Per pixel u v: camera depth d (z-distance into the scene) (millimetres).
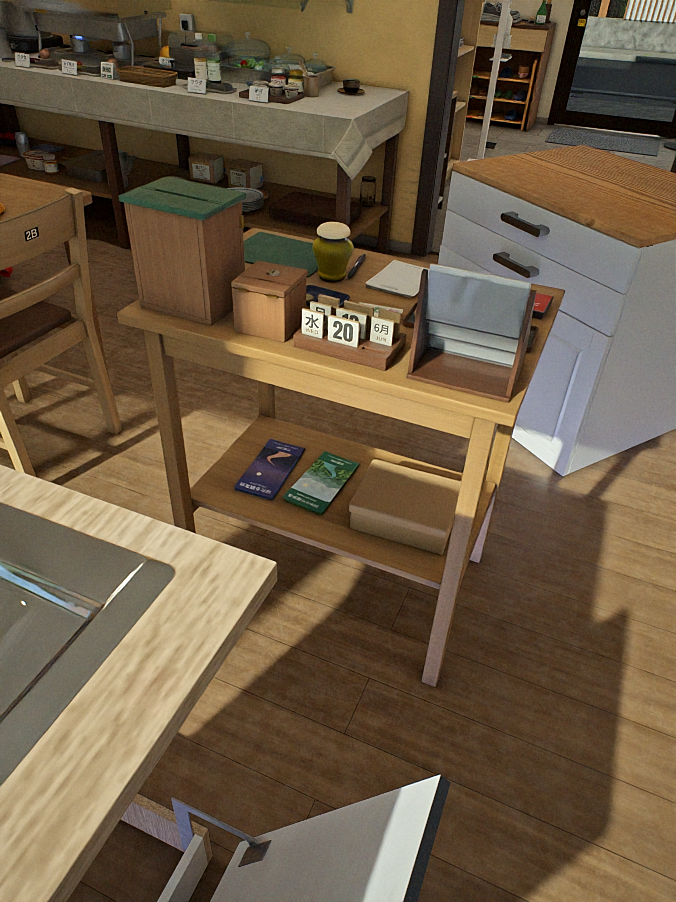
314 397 2490
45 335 2771
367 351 1119
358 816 872
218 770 1381
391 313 1141
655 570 1870
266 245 1524
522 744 1452
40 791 495
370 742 1440
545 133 5973
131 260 3415
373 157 3442
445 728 1473
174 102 2920
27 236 1660
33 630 617
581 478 2176
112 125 3189
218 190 1184
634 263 1736
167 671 577
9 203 1906
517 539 1943
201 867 1215
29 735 526
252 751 1415
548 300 1323
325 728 1461
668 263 1814
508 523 1995
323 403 2460
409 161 3381
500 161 2239
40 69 3166
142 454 2182
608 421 2129
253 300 1151
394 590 1773
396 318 1142
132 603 630
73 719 540
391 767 1400
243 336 1192
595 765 1423
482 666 1601
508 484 2137
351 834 855
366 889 745
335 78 3304
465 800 1354
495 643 1654
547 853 1285
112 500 2004
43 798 492
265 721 1468
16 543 685
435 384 1086
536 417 2202
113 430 2254
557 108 6171
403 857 728
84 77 3072
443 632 1427
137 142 3949
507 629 1689
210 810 1319
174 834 1226
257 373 1238
